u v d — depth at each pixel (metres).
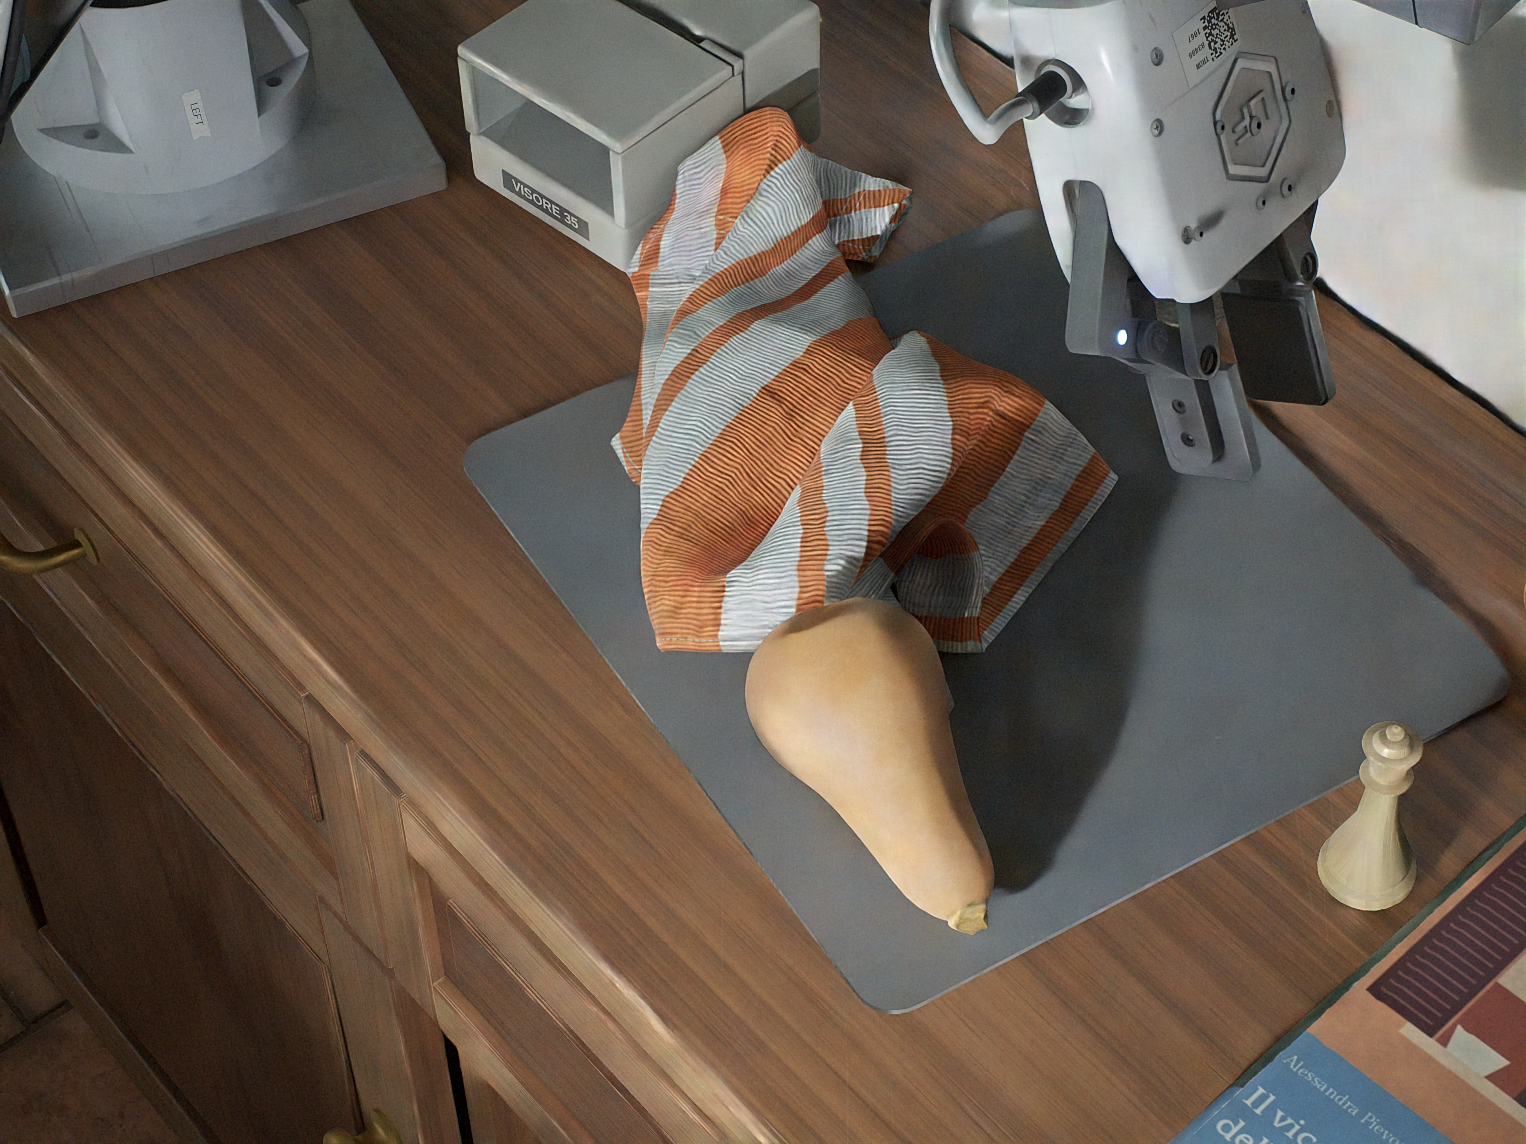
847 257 1.240
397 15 1.358
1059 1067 0.986
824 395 1.152
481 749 1.078
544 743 1.079
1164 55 0.882
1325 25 1.154
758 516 1.126
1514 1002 0.961
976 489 1.146
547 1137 1.162
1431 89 1.125
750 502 1.127
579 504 1.152
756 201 1.215
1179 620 1.109
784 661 1.020
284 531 1.149
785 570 1.081
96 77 1.232
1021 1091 0.980
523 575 1.132
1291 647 1.099
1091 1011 1.000
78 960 1.774
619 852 1.046
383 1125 1.350
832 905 1.027
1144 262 0.904
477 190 1.278
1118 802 1.054
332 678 1.103
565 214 1.238
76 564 1.338
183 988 1.577
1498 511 1.146
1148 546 1.133
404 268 1.246
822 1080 0.984
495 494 1.156
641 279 1.233
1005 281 1.231
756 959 1.016
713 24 1.230
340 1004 1.317
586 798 1.062
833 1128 0.972
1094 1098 0.978
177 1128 1.768
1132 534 1.137
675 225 1.226
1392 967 0.971
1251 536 1.135
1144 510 1.145
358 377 1.204
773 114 1.225
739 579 1.082
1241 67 0.907
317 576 1.134
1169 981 1.007
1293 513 1.143
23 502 1.360
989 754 1.069
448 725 1.085
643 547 1.111
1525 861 0.999
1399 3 0.833
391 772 1.096
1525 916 0.983
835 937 1.018
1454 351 1.188
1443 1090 0.940
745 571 1.083
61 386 1.205
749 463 1.131
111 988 1.735
